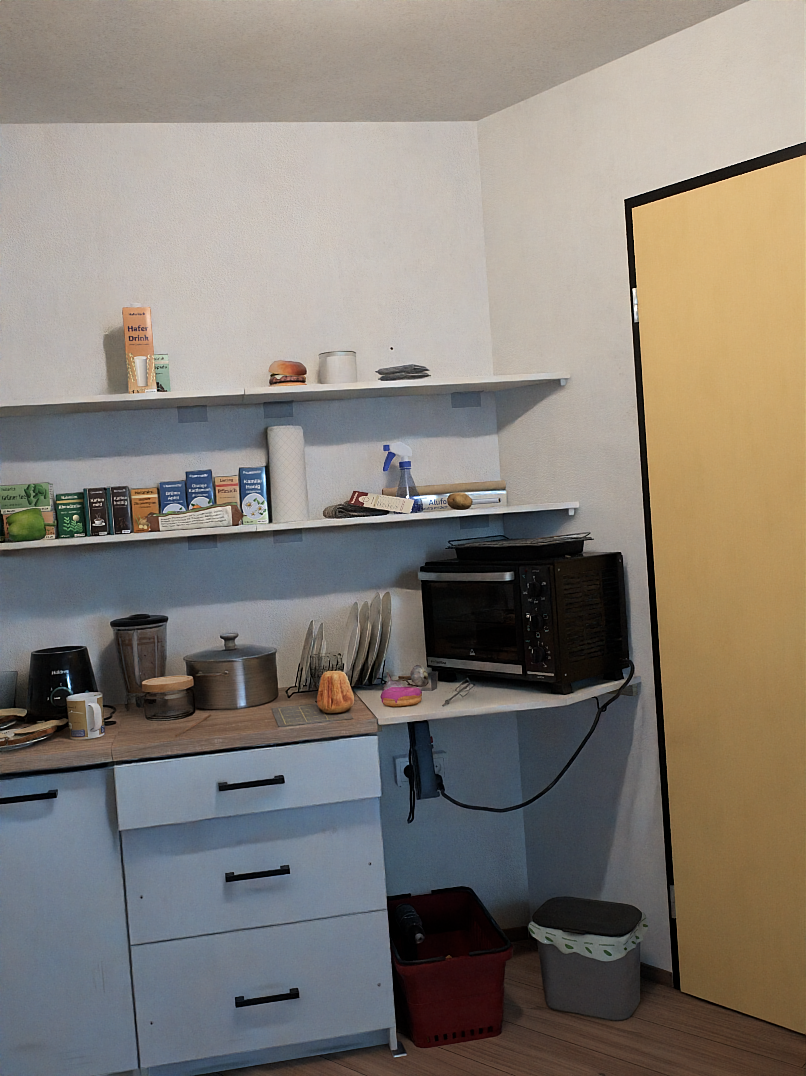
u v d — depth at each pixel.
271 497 2.903
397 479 3.046
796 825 2.457
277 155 2.963
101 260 2.883
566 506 2.882
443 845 3.096
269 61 2.557
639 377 2.705
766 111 2.404
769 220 2.392
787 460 2.404
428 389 2.912
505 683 2.806
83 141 2.868
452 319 3.065
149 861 2.416
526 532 3.043
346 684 2.548
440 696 2.687
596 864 2.944
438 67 2.663
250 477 2.882
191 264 2.927
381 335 3.028
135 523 2.835
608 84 2.716
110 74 2.567
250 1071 2.507
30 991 2.375
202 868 2.438
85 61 2.485
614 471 2.795
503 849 3.129
